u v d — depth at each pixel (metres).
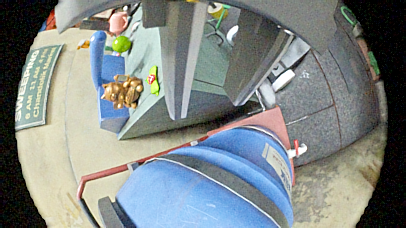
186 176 0.136
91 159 0.297
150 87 0.202
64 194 0.136
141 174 0.153
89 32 0.325
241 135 0.325
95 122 0.352
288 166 0.269
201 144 0.282
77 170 0.230
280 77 0.594
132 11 0.259
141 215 0.089
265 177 0.148
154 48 0.188
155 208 0.096
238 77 0.068
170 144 0.631
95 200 0.239
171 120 0.409
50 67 0.143
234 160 0.175
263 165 0.188
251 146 0.252
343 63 0.325
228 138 0.298
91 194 0.238
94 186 0.264
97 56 0.133
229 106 0.547
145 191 0.118
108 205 0.091
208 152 0.200
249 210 0.096
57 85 0.201
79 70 0.303
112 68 0.255
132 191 0.123
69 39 0.212
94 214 0.203
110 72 0.249
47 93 0.149
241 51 0.057
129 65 0.267
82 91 0.317
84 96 0.325
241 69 0.063
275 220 0.083
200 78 0.238
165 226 0.079
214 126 1.035
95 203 0.233
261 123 0.531
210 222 0.082
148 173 0.148
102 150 0.348
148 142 0.534
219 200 0.103
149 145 0.532
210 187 0.121
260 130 0.404
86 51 0.328
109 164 0.352
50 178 0.106
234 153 0.210
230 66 0.071
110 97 0.181
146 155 0.502
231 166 0.167
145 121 0.293
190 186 0.118
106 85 0.168
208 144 0.266
